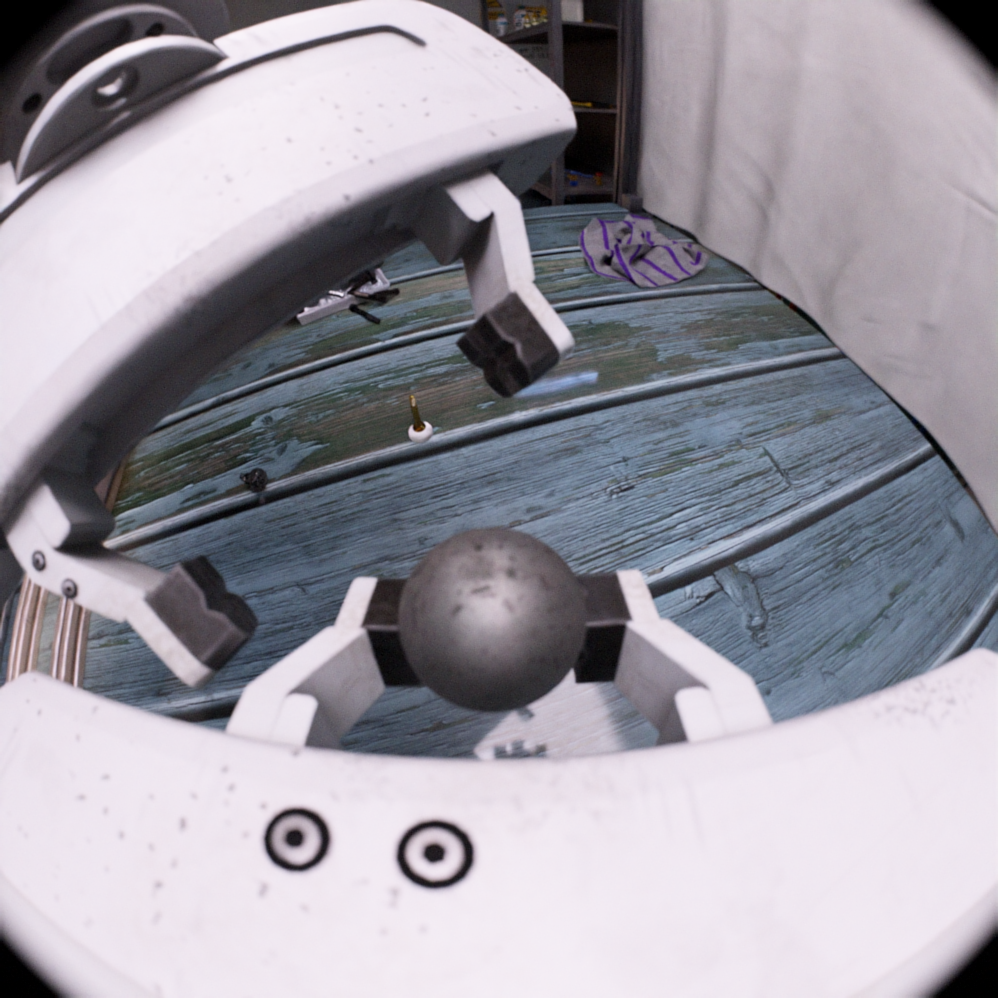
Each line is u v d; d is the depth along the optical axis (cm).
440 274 66.1
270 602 33.2
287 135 5.5
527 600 6.3
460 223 8.1
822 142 37.0
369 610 8.0
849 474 37.2
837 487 36.4
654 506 36.6
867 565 31.0
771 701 25.8
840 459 38.5
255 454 43.8
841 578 30.6
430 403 46.2
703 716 5.4
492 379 9.6
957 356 32.2
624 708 27.0
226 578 34.7
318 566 35.1
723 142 53.8
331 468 41.6
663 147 69.5
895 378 42.9
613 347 50.7
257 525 38.1
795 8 22.6
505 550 6.8
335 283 8.8
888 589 29.2
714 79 47.0
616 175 82.8
